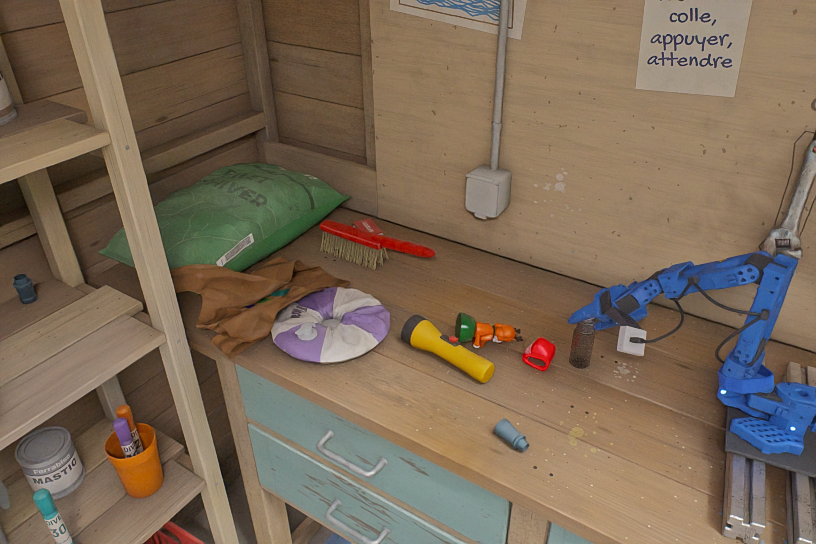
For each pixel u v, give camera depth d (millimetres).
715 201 1069
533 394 1015
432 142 1331
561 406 993
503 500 906
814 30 887
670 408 988
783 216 1021
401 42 1261
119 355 1044
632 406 991
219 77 1506
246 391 1176
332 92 1504
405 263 1350
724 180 1045
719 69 974
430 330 1083
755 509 786
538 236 1294
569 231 1249
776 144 979
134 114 1347
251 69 1553
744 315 1132
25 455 1224
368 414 982
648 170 1107
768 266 779
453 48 1205
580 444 928
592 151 1147
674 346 1111
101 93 869
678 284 868
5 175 796
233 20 1492
